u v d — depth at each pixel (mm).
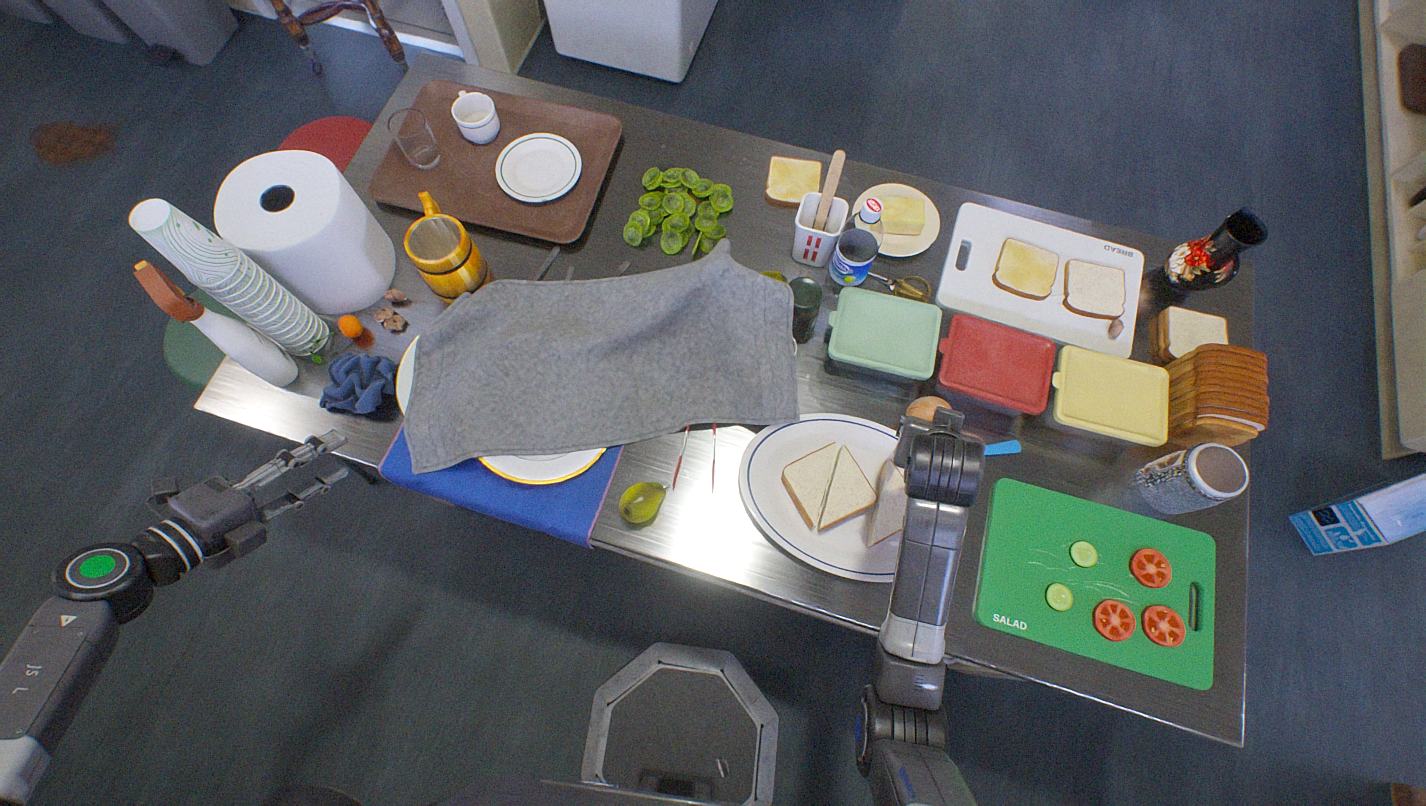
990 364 1032
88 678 585
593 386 1051
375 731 1710
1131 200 2326
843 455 999
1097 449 1049
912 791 524
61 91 2468
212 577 1845
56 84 2480
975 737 1715
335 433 831
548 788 439
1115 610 943
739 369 1016
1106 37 2606
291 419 1057
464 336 1086
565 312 1115
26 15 2569
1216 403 959
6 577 1841
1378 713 1743
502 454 992
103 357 2082
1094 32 2615
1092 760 1698
